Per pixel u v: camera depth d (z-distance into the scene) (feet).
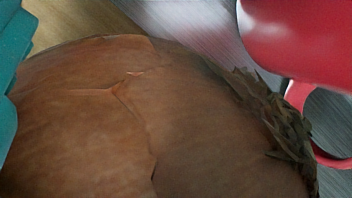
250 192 0.253
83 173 0.236
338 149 1.212
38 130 0.250
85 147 0.242
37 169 0.240
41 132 0.249
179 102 0.265
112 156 0.240
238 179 0.253
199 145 0.253
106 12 0.757
